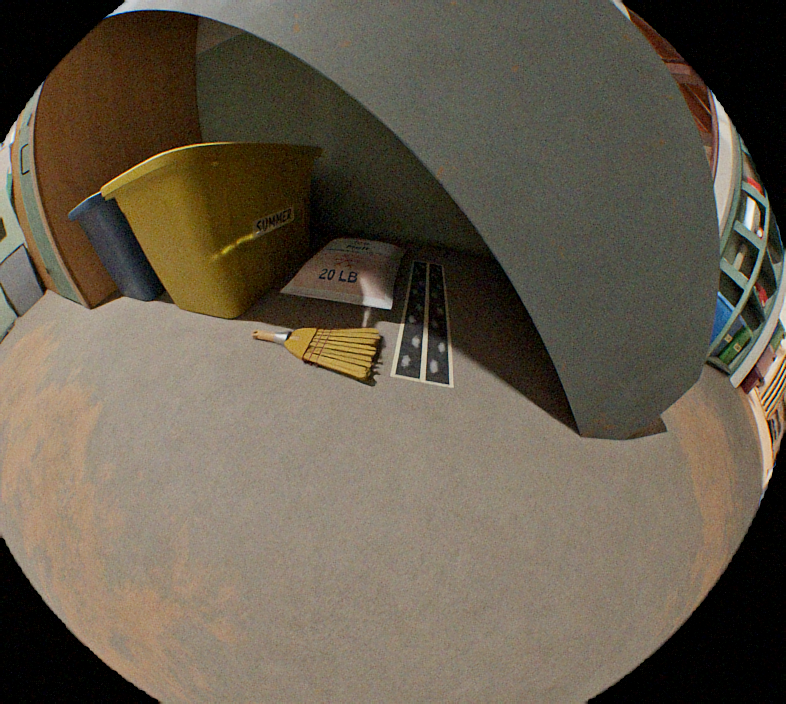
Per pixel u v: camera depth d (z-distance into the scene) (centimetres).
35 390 24.1
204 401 35.4
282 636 12.5
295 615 14.9
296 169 55.1
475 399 40.0
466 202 15.2
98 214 32.0
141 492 21.2
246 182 40.0
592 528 20.4
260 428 33.2
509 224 15.3
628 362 19.7
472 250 99.5
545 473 28.8
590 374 22.9
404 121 12.1
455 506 26.2
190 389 36.8
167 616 9.4
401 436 34.2
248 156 34.3
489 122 10.7
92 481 18.6
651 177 7.7
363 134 74.5
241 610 13.9
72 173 26.7
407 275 76.1
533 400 39.9
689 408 34.1
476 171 13.4
